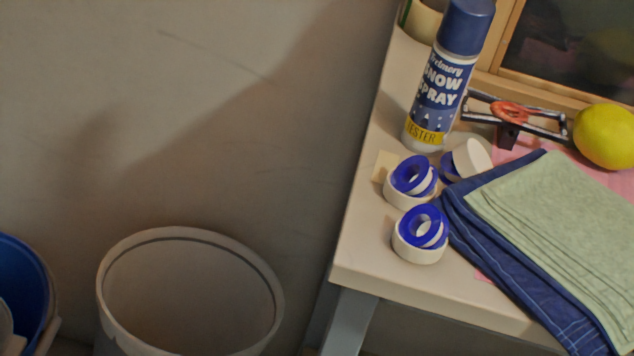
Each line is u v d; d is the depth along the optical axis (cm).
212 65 191.7
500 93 159.2
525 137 154.2
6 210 216.3
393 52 162.3
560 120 151.5
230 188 205.2
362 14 182.2
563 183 141.5
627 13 154.3
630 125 148.8
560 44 158.4
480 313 129.4
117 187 209.1
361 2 181.1
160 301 213.2
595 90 161.4
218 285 210.7
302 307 218.1
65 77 197.6
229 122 197.5
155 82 195.3
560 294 129.3
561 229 135.5
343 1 181.5
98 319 195.0
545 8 155.8
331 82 189.9
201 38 189.2
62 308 228.0
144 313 213.6
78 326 230.1
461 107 148.8
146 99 197.5
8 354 189.7
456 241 134.5
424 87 142.2
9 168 210.6
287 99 193.1
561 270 130.8
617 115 149.3
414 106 144.4
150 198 209.3
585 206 139.5
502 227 134.0
